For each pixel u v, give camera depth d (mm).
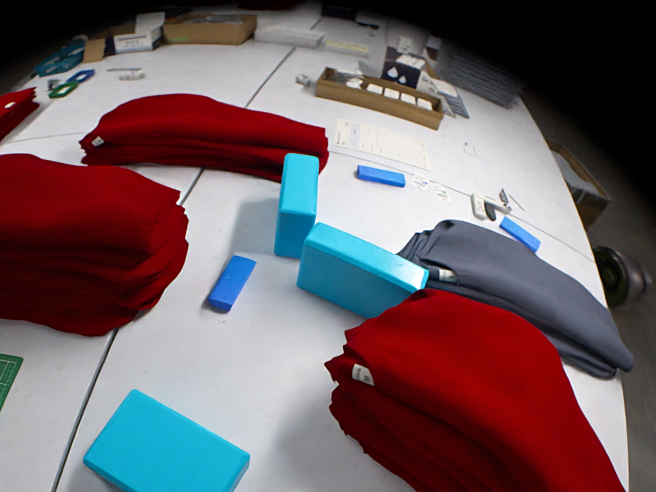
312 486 784
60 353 831
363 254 721
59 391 813
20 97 962
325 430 806
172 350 834
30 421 799
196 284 870
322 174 967
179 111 825
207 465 710
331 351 841
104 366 825
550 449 525
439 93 1017
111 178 691
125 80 1126
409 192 966
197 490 701
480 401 533
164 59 1185
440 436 586
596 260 1878
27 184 623
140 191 700
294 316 857
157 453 712
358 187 959
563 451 541
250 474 786
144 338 839
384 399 621
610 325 849
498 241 798
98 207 616
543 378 548
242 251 893
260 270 881
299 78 1082
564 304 797
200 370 826
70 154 992
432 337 597
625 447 825
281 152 864
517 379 542
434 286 832
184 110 827
